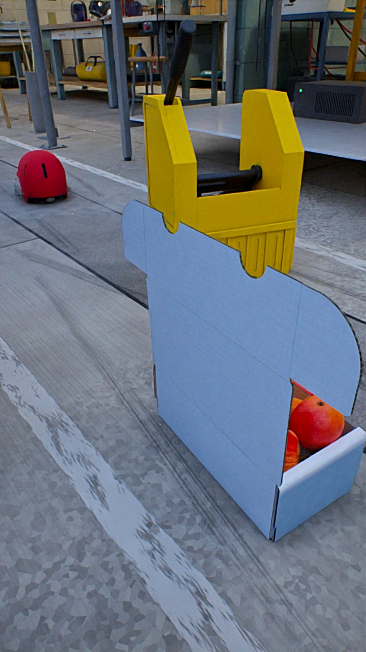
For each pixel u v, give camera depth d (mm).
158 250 651
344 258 1451
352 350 398
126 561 614
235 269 508
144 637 535
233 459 653
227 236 1196
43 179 1907
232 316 540
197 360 652
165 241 625
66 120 4246
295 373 473
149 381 941
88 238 1642
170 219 1175
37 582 592
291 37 3470
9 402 893
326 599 568
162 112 1085
